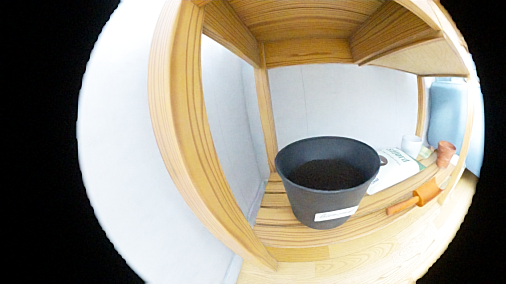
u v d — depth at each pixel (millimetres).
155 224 60
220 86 309
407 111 407
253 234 134
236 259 184
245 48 219
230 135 355
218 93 300
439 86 198
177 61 53
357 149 249
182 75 61
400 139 455
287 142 531
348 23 204
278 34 292
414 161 202
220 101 310
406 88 375
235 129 392
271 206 278
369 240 197
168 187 116
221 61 305
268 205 281
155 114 54
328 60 332
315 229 188
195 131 77
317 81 447
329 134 500
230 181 314
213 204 80
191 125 73
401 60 190
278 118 506
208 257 117
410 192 165
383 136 468
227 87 349
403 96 392
